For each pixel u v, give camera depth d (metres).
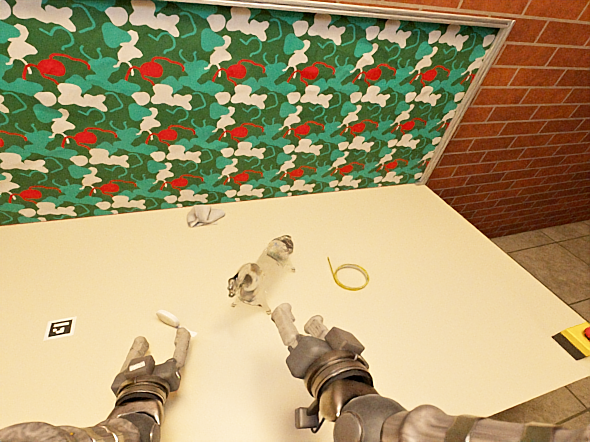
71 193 0.835
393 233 0.993
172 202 0.960
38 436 0.228
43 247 0.806
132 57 0.639
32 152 0.725
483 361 0.681
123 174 0.837
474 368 0.666
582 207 2.167
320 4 0.650
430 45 0.813
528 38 0.964
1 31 0.552
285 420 0.555
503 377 0.657
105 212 0.915
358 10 0.684
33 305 0.678
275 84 0.771
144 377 0.462
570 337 0.705
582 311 1.684
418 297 0.801
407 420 0.229
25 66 0.599
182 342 0.564
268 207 1.033
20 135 0.690
